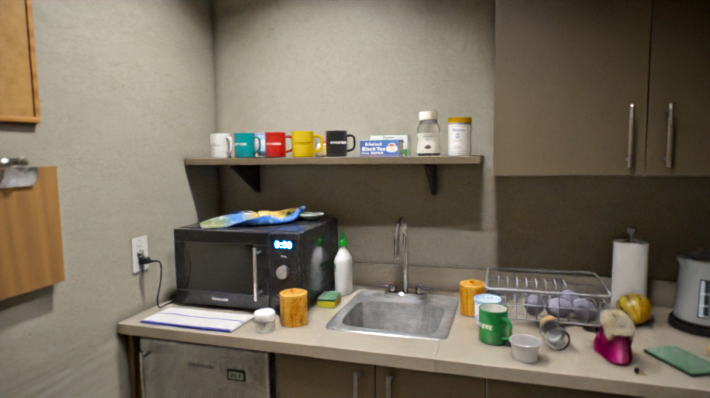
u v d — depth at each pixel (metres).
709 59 1.244
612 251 1.650
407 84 1.797
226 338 1.407
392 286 1.730
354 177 1.894
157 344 1.551
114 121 1.507
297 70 1.919
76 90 1.371
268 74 1.957
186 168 1.855
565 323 1.409
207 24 1.971
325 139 1.744
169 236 1.766
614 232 1.642
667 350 1.240
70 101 1.353
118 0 1.515
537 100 1.374
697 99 1.261
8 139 1.185
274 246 1.547
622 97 1.311
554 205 1.689
